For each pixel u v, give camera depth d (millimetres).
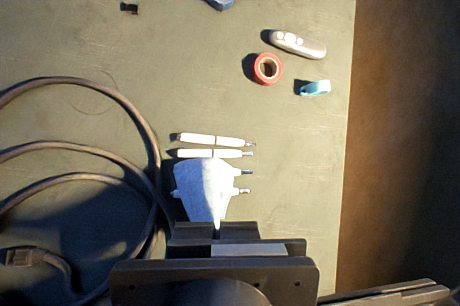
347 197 1390
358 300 375
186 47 356
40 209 300
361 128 1432
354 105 1422
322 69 422
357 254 1399
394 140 1500
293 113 403
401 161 1512
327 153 420
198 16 362
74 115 313
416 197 1539
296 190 401
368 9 1470
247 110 380
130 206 329
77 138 313
